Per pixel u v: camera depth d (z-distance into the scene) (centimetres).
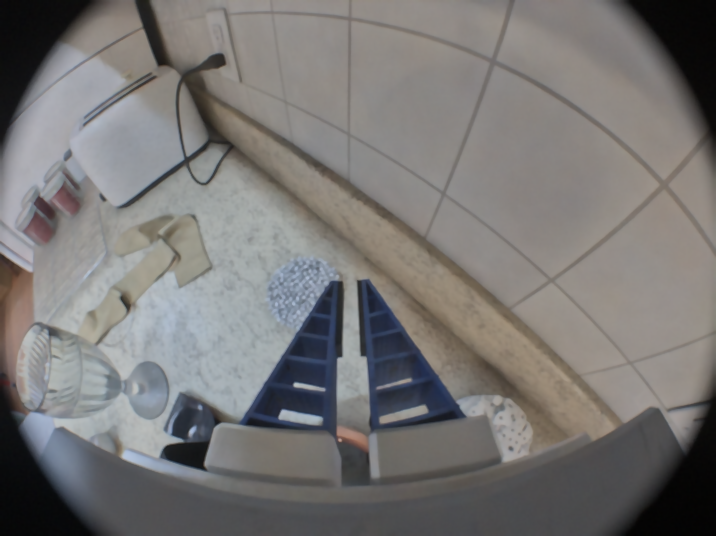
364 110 19.0
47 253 33.8
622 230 9.7
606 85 6.3
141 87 28.6
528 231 15.3
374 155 22.2
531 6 6.2
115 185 34.3
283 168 35.9
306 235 36.9
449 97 13.2
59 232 36.7
